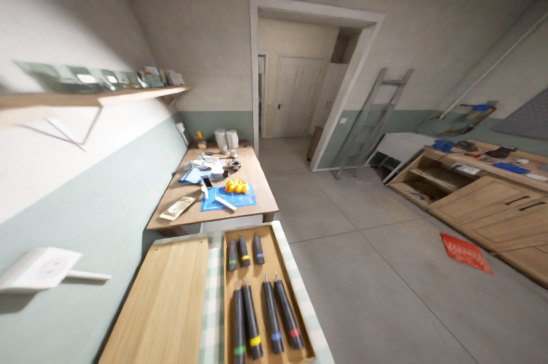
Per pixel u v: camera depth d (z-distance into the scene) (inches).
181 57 41.56
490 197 49.11
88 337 14.97
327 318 36.33
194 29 37.91
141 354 15.01
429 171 70.85
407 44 50.19
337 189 81.56
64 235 14.38
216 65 44.48
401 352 31.98
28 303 11.46
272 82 114.37
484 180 49.58
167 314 17.63
